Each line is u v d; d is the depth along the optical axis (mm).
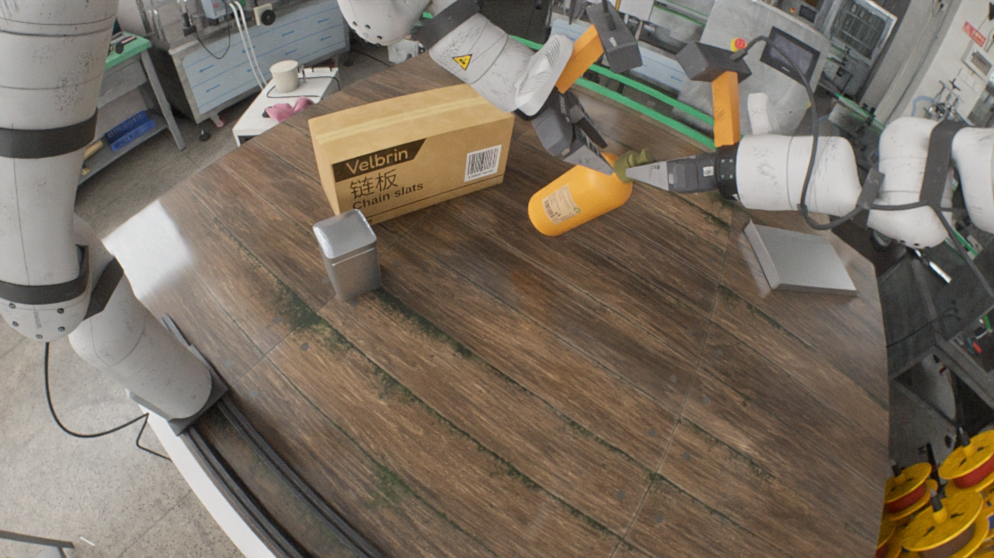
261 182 782
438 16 325
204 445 425
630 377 516
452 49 344
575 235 694
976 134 77
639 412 480
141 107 2395
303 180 784
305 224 704
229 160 837
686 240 693
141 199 1978
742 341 543
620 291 614
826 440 405
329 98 1012
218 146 2290
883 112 1893
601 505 403
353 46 3324
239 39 2143
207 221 709
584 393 504
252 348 542
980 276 79
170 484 1050
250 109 1614
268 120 1542
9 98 121
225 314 577
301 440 460
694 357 530
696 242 690
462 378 522
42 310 212
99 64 164
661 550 354
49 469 981
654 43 2517
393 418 485
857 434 396
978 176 77
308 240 679
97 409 1183
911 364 930
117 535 892
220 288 609
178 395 405
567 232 699
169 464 1095
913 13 2224
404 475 437
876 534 270
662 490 406
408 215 720
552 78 326
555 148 377
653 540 364
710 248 680
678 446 443
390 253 662
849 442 391
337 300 600
